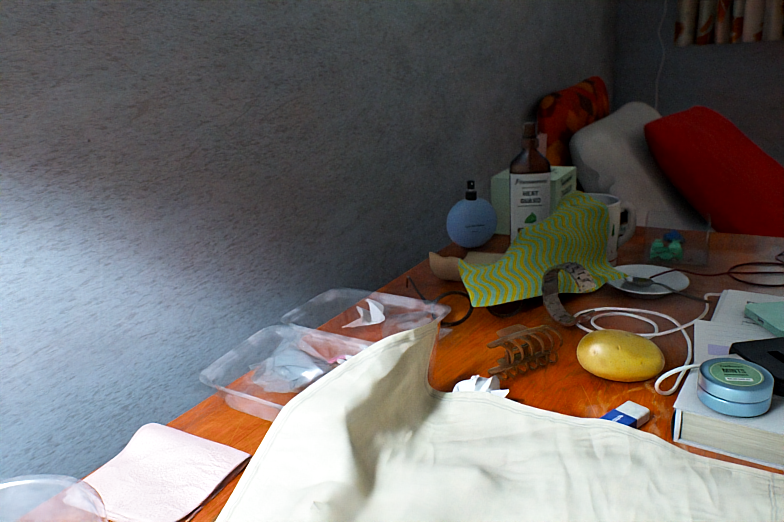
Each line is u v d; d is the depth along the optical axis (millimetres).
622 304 758
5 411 544
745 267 845
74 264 583
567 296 794
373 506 424
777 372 494
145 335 660
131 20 604
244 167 754
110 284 617
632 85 2237
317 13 835
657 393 566
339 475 419
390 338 518
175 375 700
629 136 1541
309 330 899
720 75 2082
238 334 778
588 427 509
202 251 713
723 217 1416
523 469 477
